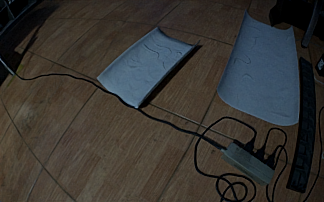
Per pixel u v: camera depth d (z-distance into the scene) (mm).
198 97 558
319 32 643
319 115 441
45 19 1276
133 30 809
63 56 805
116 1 1076
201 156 460
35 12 1649
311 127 427
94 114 579
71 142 534
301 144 410
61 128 569
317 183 333
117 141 516
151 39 713
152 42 714
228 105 528
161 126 523
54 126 578
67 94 651
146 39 699
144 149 493
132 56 672
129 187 440
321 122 431
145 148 494
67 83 685
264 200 362
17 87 768
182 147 482
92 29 895
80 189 447
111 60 710
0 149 559
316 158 376
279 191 363
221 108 526
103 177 462
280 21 754
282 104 488
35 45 992
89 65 719
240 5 860
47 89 693
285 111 467
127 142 511
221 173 427
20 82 785
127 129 533
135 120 546
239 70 583
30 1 1867
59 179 468
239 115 505
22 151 538
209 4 880
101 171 472
